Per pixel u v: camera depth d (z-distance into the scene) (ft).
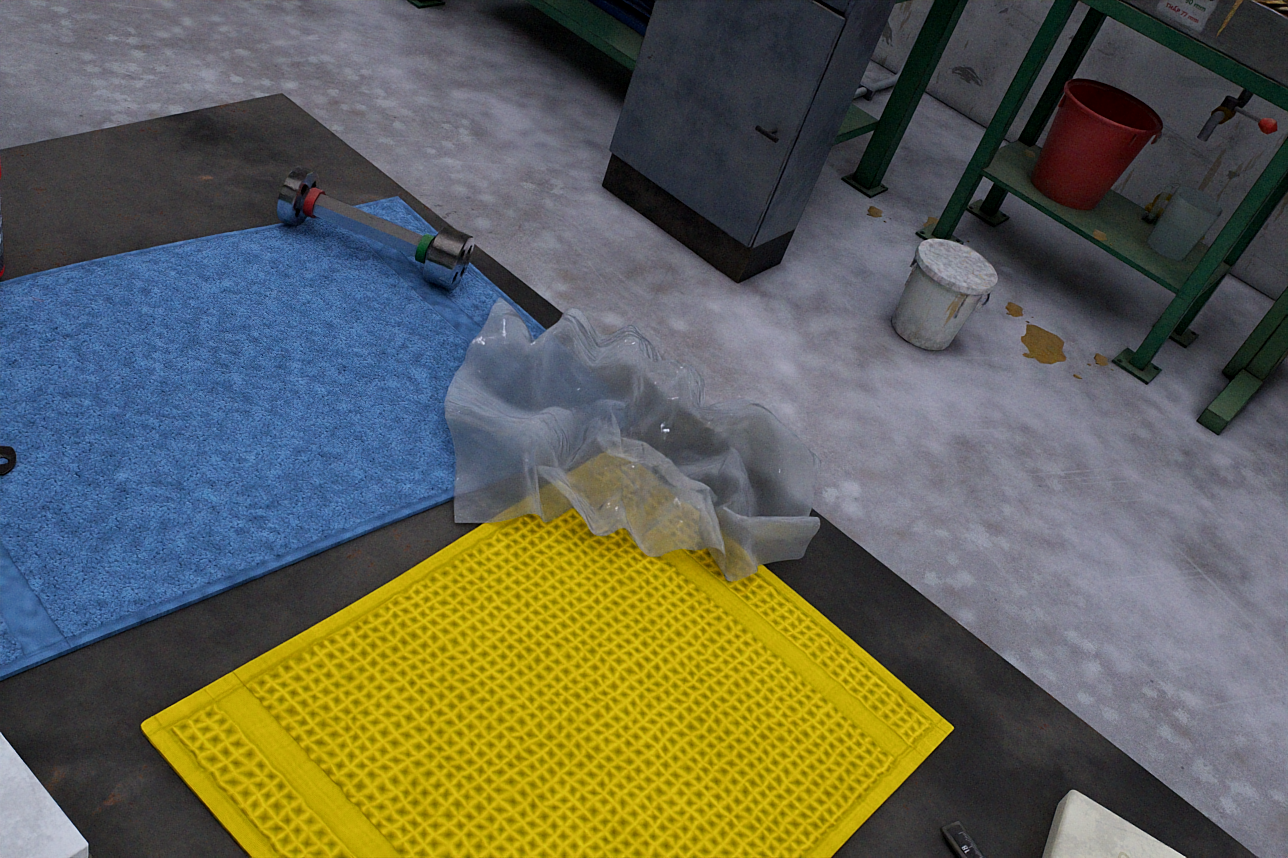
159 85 9.148
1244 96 8.976
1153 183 12.120
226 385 2.932
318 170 3.756
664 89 9.036
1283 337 9.958
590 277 8.836
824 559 3.082
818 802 2.515
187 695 2.309
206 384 2.916
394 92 10.059
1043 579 7.722
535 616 2.672
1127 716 7.019
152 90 9.071
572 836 2.302
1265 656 7.764
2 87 8.565
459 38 11.135
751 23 8.372
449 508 2.855
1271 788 6.911
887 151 10.831
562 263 8.871
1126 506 8.565
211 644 2.406
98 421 2.735
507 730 2.435
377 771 2.290
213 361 2.981
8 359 2.799
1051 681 7.060
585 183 9.818
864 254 10.223
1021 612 7.432
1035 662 7.140
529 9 12.042
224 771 2.205
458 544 2.765
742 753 2.553
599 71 11.434
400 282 3.426
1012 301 10.328
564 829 2.308
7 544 2.430
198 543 2.562
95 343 2.915
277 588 2.549
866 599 3.016
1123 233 10.075
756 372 8.530
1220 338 10.886
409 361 3.184
